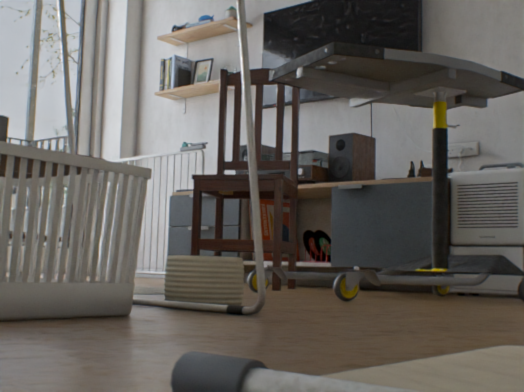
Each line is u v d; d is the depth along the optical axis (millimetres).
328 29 3923
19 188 1016
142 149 4909
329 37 3913
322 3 3967
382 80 2466
